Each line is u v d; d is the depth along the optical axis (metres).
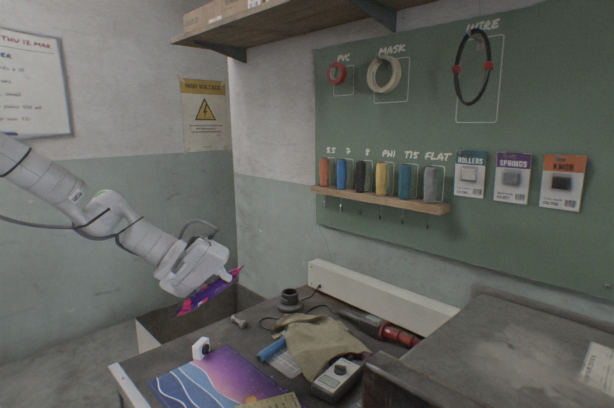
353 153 1.206
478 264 0.964
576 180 0.777
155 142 2.882
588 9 0.738
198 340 1.014
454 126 0.955
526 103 0.829
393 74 1.005
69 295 2.616
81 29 2.439
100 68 2.546
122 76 2.650
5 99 2.226
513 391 0.496
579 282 0.808
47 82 2.344
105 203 0.750
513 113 0.851
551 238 0.833
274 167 1.540
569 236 0.808
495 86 0.870
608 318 0.798
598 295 0.789
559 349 0.586
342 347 1.010
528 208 0.858
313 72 1.302
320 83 1.265
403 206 1.030
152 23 2.738
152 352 1.029
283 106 1.442
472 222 0.959
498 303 0.737
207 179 3.238
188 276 0.842
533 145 0.832
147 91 2.786
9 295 2.386
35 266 2.451
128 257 2.866
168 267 0.759
